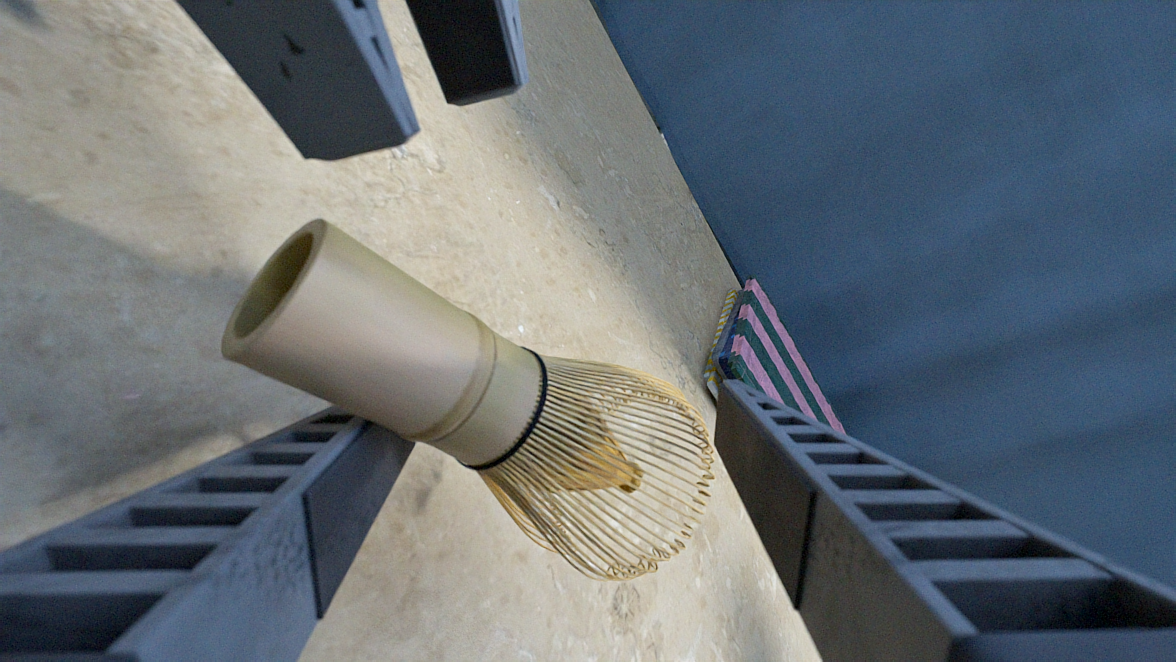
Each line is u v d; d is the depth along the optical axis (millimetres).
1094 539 511
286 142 173
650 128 511
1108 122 414
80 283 116
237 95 166
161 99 146
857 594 71
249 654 66
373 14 69
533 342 236
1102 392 470
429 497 164
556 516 120
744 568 312
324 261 81
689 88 519
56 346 109
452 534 166
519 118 308
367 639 135
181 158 144
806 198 509
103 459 108
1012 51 414
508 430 108
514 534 185
